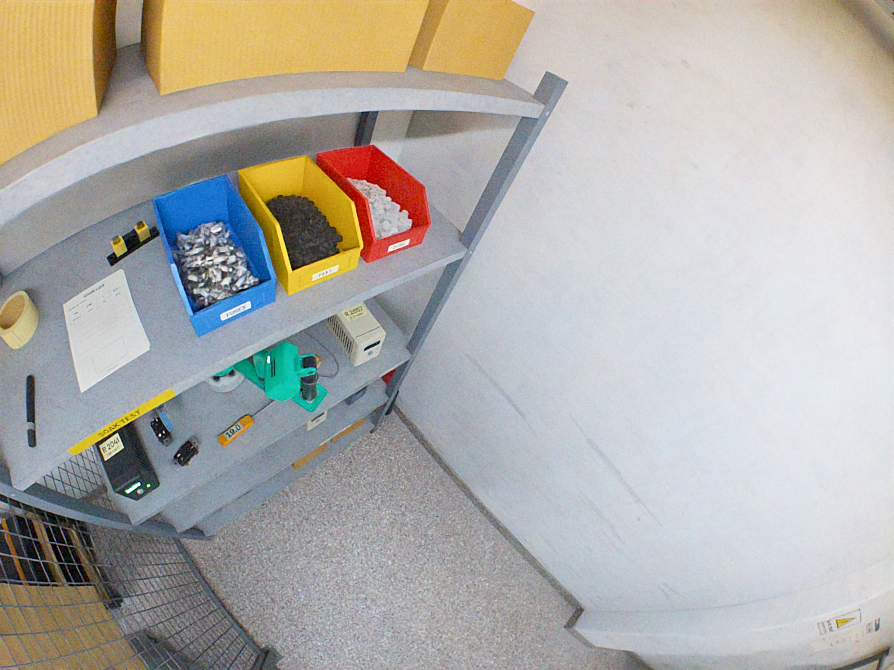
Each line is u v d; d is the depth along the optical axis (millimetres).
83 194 424
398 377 1335
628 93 544
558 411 1107
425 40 361
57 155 116
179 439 765
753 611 624
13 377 267
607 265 781
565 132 695
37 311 337
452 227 835
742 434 644
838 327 382
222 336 485
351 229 609
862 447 347
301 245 584
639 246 700
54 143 120
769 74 299
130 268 476
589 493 1152
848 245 315
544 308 979
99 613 316
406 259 715
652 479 916
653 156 580
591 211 749
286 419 922
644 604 1150
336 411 1371
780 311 493
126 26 245
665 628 948
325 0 214
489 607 1498
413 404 1823
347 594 1350
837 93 193
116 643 290
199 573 1064
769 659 566
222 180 519
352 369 1086
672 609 1020
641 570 1091
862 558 283
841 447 405
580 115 648
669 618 987
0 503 446
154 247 519
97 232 479
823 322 412
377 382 1509
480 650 1331
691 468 795
